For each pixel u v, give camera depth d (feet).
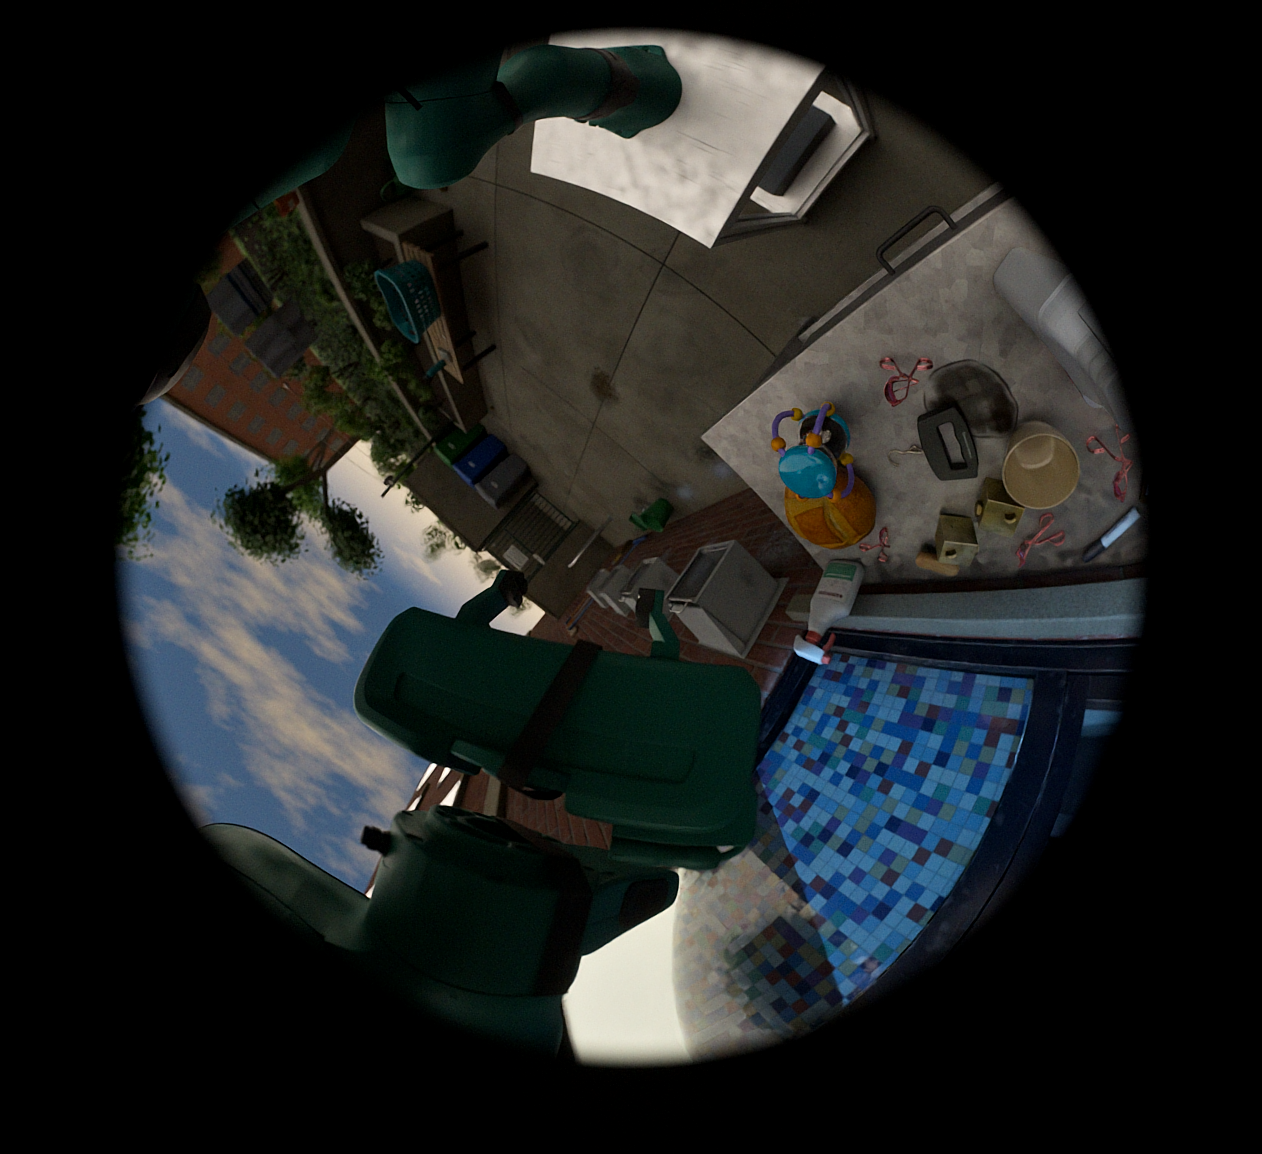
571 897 0.180
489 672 0.406
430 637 0.442
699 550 3.889
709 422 5.627
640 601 0.539
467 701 0.378
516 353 7.430
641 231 2.891
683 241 2.778
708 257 2.832
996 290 0.298
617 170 0.895
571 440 10.122
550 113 0.348
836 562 2.110
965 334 0.519
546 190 2.645
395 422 12.704
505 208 3.157
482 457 14.779
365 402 10.819
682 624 4.689
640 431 7.324
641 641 5.508
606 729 0.354
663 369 5.169
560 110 0.345
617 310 4.487
